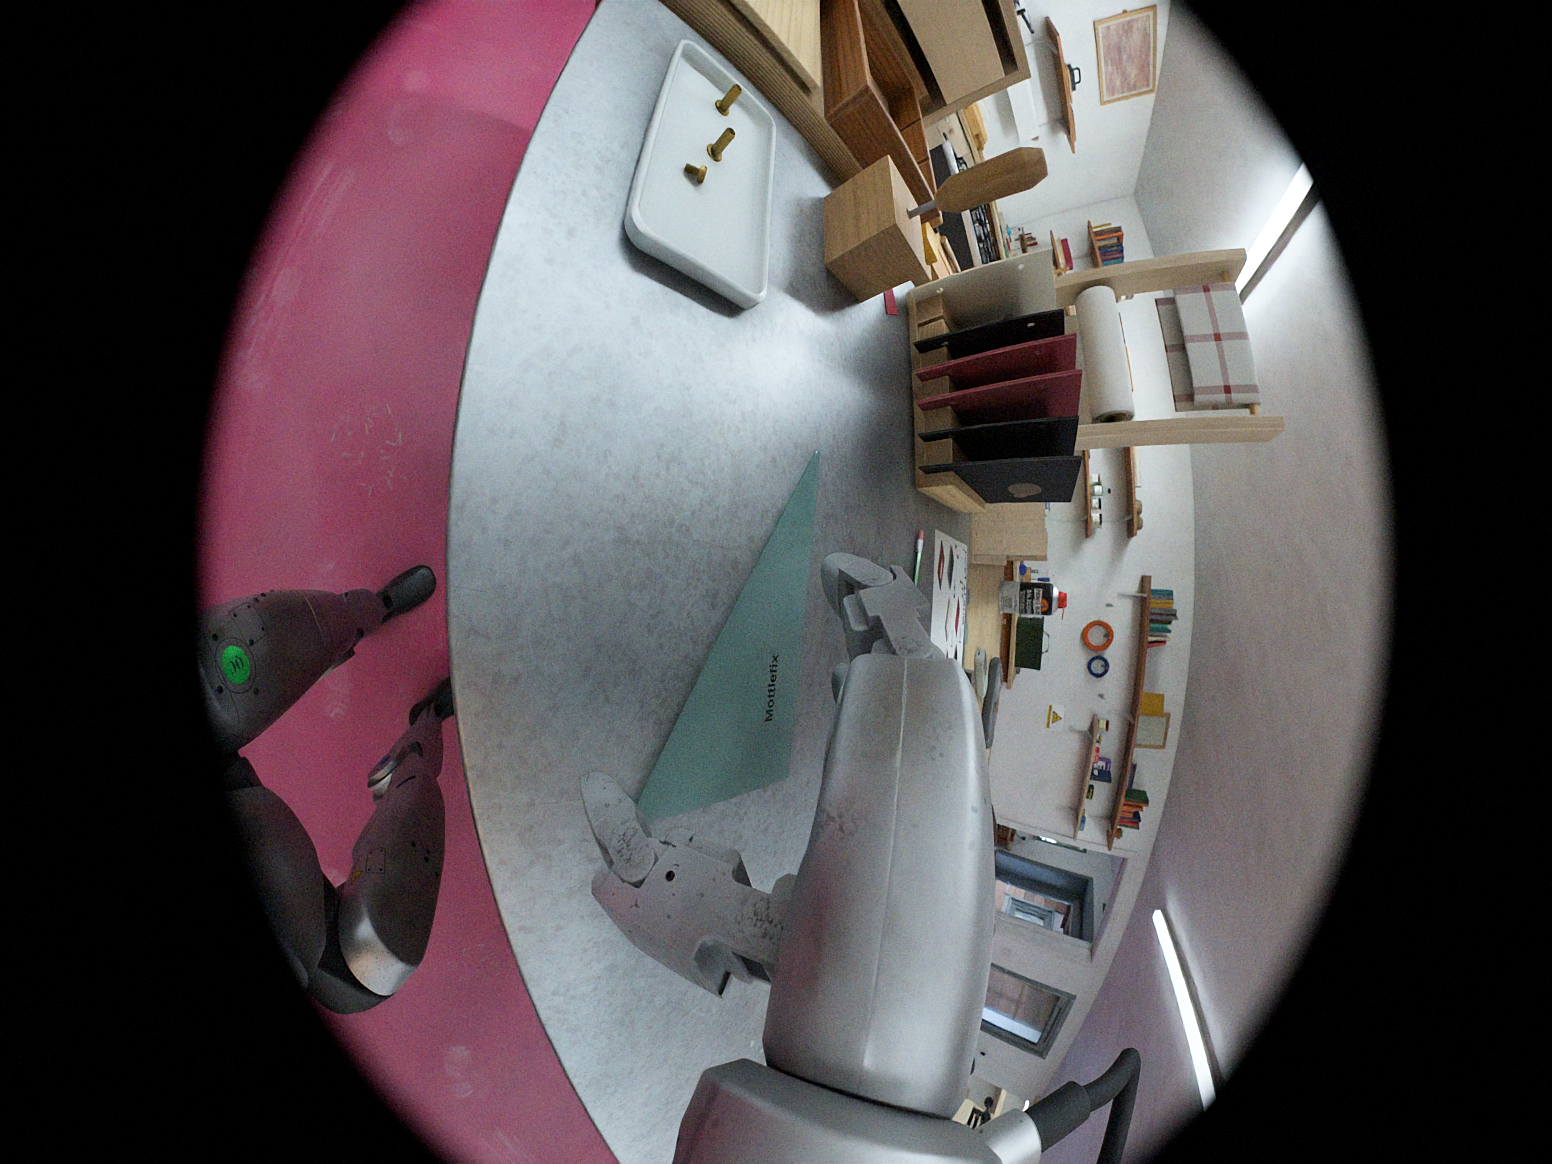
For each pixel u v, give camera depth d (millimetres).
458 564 88
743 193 173
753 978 64
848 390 270
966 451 384
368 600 326
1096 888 2466
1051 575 2299
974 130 1446
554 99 86
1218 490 1221
